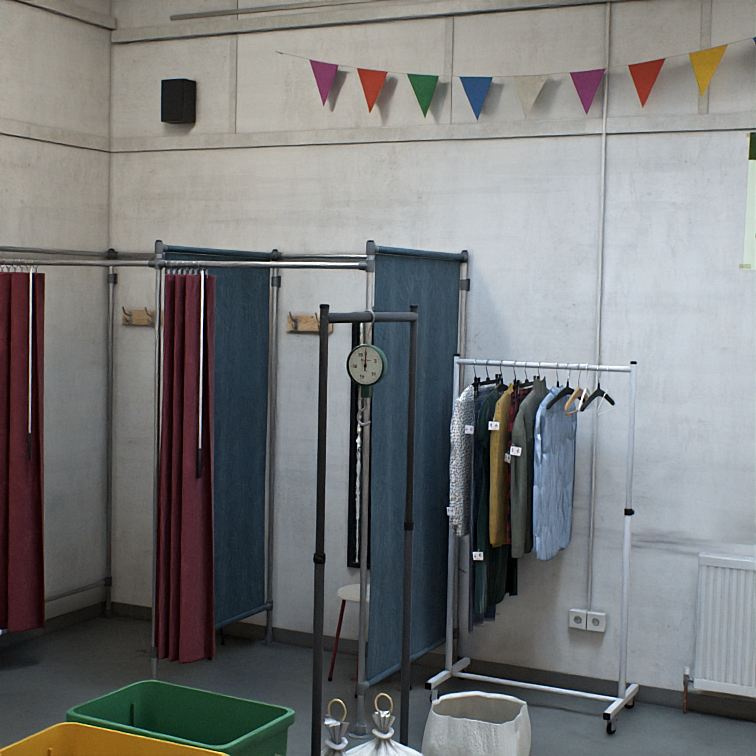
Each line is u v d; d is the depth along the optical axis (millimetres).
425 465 5765
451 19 6039
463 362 5752
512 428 5388
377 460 5297
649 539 5735
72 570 6859
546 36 5840
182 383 5524
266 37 6502
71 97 6670
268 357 6489
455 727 4289
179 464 5536
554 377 5900
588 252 5800
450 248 6103
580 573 5888
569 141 5815
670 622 5710
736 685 5492
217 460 6096
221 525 6167
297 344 6504
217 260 6028
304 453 6516
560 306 5871
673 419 5662
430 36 6097
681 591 5681
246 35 6555
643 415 5721
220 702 3688
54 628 6733
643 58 5646
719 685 5525
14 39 6269
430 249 6149
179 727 3760
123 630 6807
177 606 5572
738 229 5497
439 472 5879
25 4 6326
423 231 6161
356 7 6266
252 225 6591
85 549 6950
